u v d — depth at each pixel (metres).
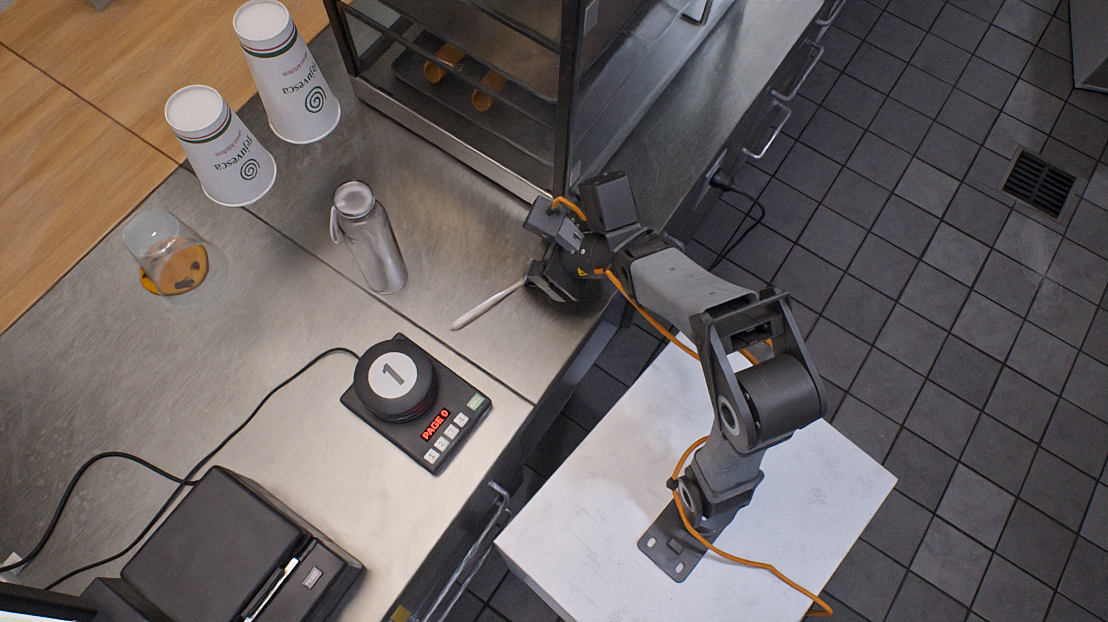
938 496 1.806
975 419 1.884
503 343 1.027
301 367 1.004
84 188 1.097
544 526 0.955
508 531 0.951
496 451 0.970
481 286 1.059
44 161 1.112
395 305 1.043
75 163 1.113
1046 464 1.846
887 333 1.965
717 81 1.212
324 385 0.996
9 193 1.090
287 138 0.901
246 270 1.056
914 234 2.083
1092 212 2.129
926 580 1.732
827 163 2.163
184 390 0.987
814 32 1.692
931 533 1.772
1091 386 1.927
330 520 0.930
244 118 1.153
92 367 0.995
